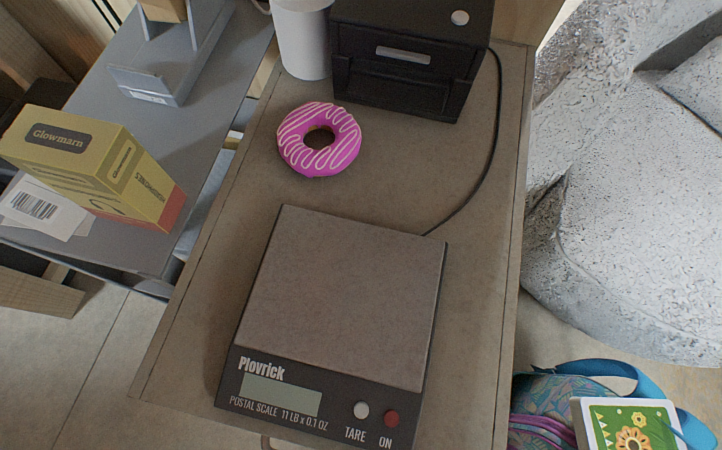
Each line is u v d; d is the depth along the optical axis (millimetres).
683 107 929
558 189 914
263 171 444
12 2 727
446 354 367
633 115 927
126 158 310
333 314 344
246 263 399
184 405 345
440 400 351
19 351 1049
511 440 821
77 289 1083
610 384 1047
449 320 380
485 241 415
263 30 522
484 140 469
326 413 327
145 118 459
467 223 423
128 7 666
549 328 1104
